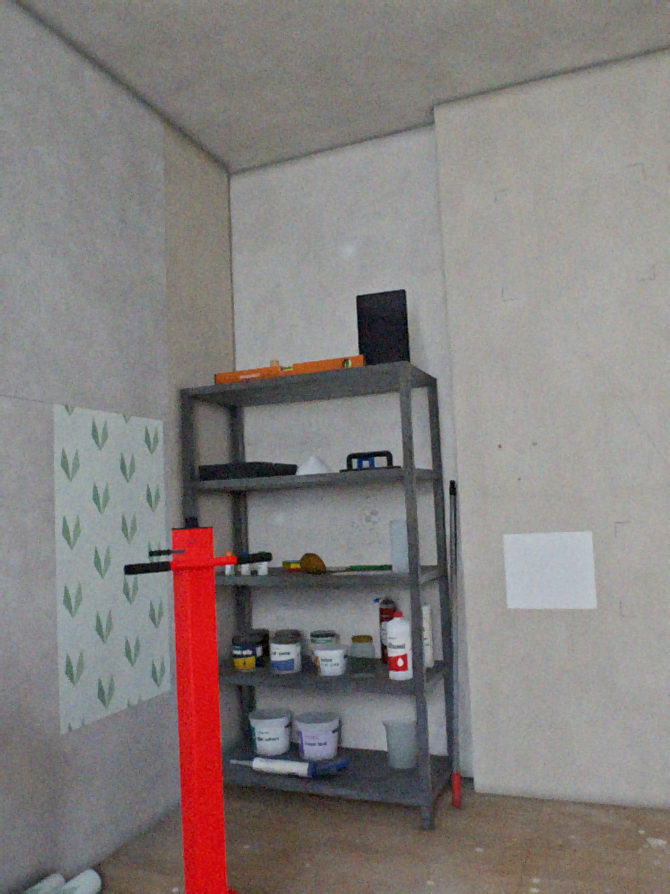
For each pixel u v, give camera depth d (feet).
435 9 7.051
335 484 9.184
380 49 7.668
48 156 6.905
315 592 9.532
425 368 9.128
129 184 8.079
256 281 10.176
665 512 7.551
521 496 8.151
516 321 8.291
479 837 7.004
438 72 8.135
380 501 9.255
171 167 8.919
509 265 8.361
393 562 7.827
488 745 8.118
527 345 8.226
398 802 7.366
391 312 8.141
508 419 8.261
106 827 6.939
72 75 7.293
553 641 7.916
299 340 9.852
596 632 7.746
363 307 8.246
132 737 7.420
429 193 9.247
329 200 9.804
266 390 8.578
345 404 9.528
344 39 7.472
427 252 9.210
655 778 7.419
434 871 6.383
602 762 7.634
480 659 8.216
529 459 8.141
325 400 9.644
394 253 9.386
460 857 6.618
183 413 8.685
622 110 7.958
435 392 8.707
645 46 7.741
